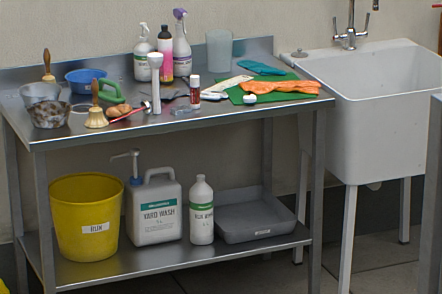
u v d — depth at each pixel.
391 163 4.556
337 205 5.262
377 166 4.537
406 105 4.457
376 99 4.394
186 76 4.598
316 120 4.429
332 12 4.862
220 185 4.997
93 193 4.610
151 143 4.798
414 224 5.465
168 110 4.276
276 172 5.074
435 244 2.472
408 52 4.934
